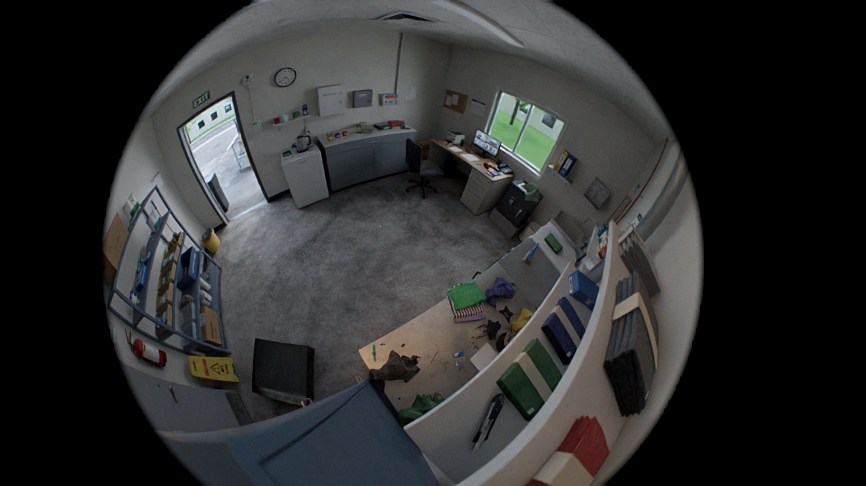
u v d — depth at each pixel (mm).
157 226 619
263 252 2101
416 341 908
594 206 1449
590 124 977
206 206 1770
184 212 1361
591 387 124
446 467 274
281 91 1377
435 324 966
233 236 2187
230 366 1204
